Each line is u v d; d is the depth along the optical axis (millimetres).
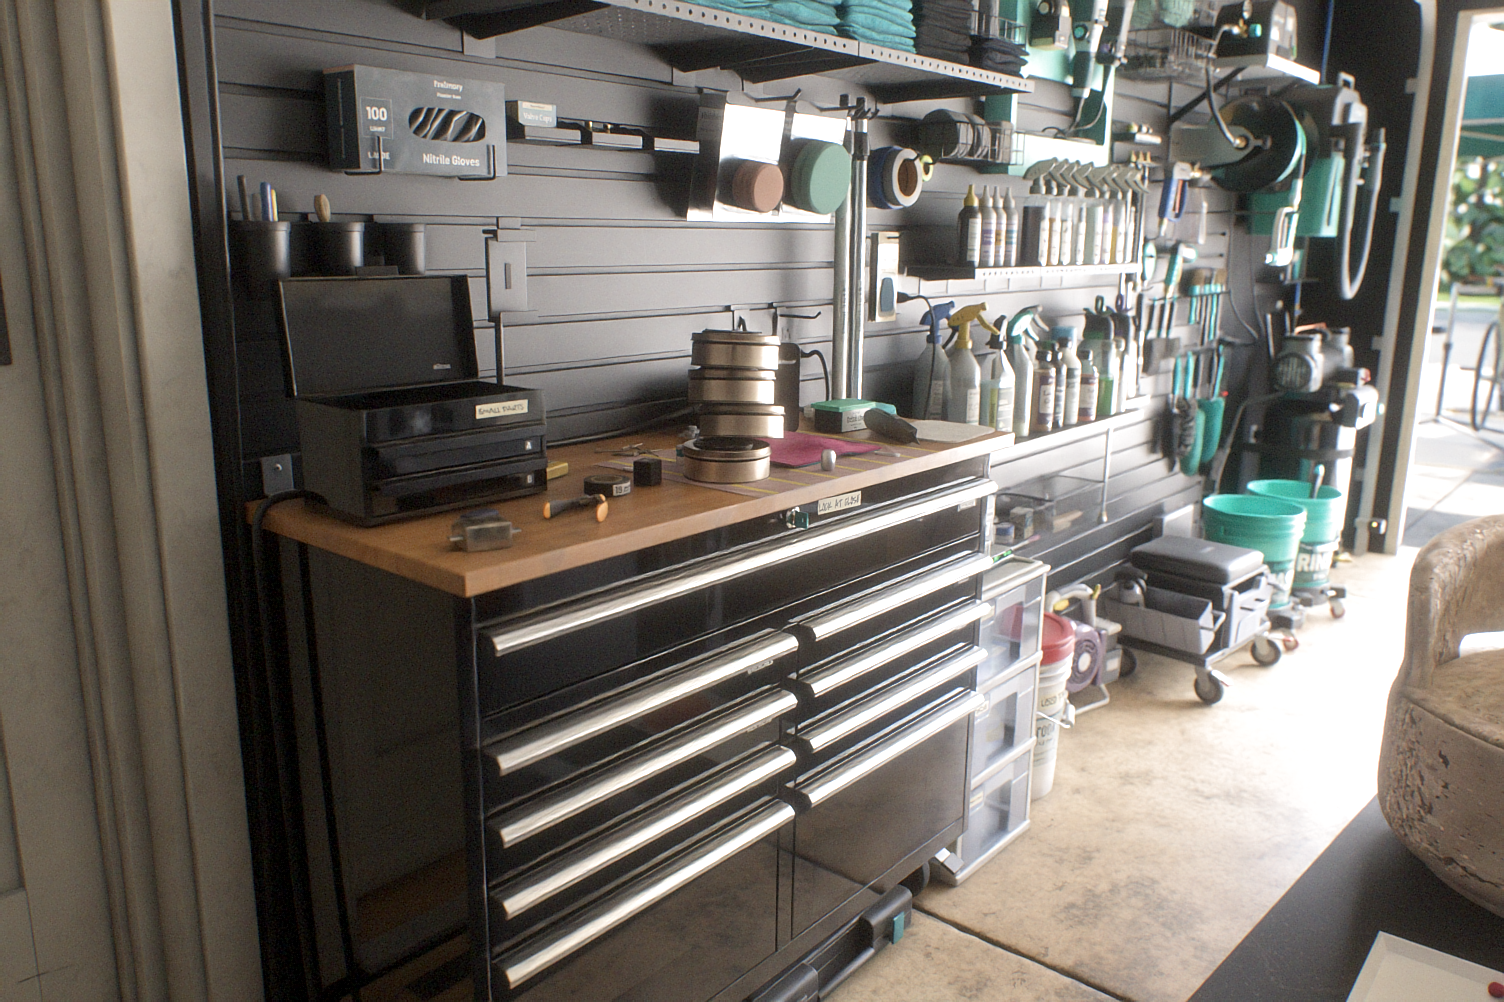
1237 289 4397
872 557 1845
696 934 1643
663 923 1582
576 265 1869
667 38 1840
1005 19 2537
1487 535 2537
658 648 1488
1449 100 4433
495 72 1695
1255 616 3412
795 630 1714
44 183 1372
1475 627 2564
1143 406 3807
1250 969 2082
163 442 1411
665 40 1860
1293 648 3693
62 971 1577
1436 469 6647
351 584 1362
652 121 1947
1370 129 4620
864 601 1828
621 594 1395
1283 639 3511
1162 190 3424
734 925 1711
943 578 1975
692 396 1646
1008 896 2309
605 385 1958
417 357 1559
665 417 1992
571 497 1529
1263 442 4546
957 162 2602
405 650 1308
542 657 1337
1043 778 2700
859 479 1715
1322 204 4021
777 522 1640
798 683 1742
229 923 1577
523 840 1358
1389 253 4648
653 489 1582
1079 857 2457
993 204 2632
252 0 1413
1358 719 3180
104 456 1456
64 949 1575
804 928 1860
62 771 1537
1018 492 3193
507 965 1347
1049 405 2709
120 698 1518
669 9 1534
